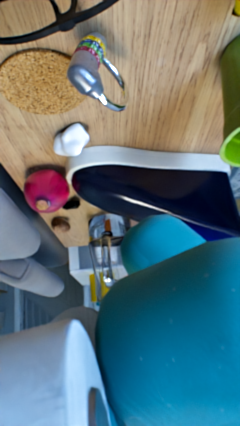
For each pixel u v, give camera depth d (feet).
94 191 1.645
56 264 4.715
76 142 1.435
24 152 1.629
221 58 1.140
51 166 1.800
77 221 2.795
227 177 1.879
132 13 0.955
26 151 1.622
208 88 1.314
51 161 1.746
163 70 1.191
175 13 0.971
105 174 1.618
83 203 2.399
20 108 1.276
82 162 1.627
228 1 0.952
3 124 1.393
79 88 0.910
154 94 1.314
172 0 0.929
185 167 1.784
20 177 1.886
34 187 1.712
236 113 0.985
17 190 2.395
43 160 1.727
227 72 1.079
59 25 0.775
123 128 1.522
